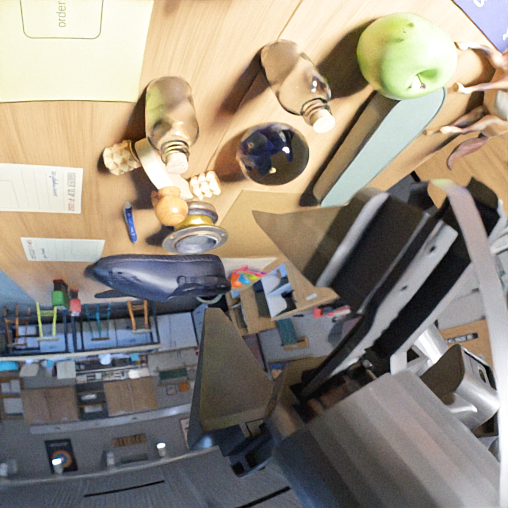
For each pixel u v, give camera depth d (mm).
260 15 159
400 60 152
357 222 58
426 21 135
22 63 138
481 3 140
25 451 3511
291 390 81
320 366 90
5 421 3610
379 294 58
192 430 107
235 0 144
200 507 2796
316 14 162
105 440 4315
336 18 167
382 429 55
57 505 2667
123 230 422
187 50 177
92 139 237
